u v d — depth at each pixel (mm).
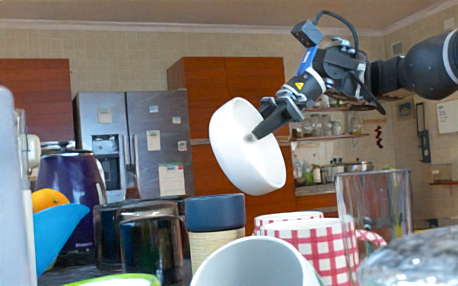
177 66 5137
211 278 365
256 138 924
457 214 5596
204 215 719
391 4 5497
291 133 5981
